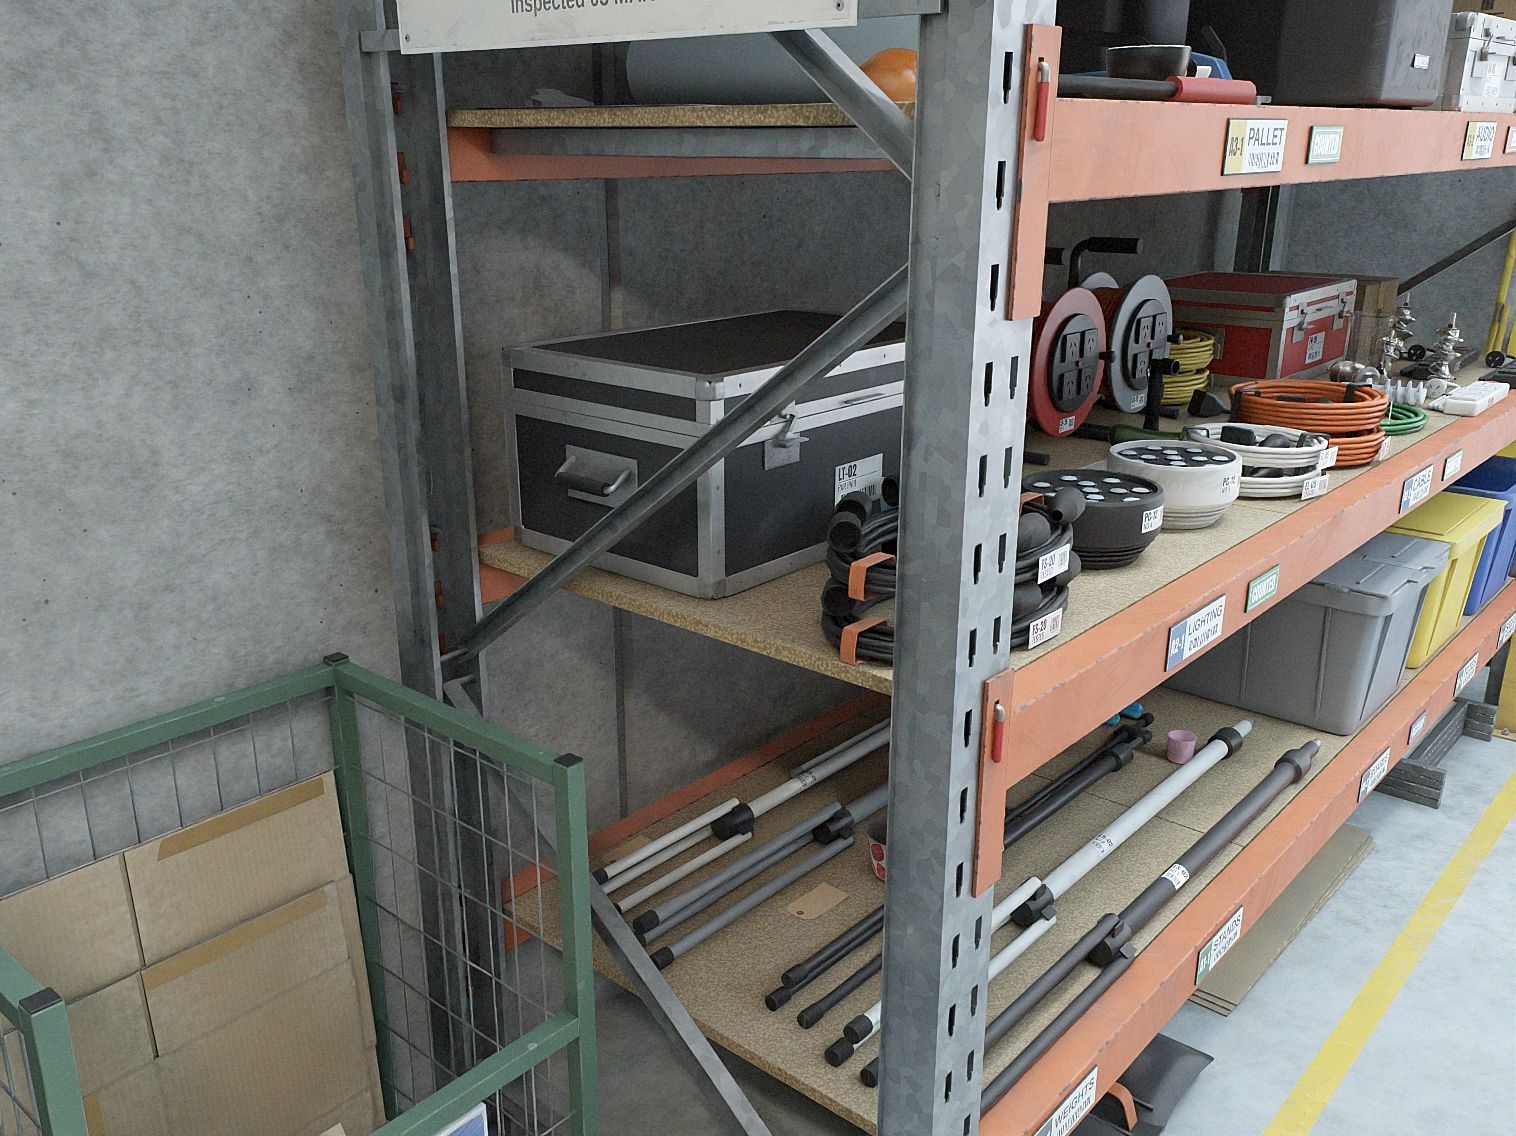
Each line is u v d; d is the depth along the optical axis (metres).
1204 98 1.327
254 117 1.478
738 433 1.291
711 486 1.437
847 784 2.195
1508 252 3.556
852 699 2.678
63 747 1.447
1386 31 1.656
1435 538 2.552
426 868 1.771
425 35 1.345
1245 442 1.955
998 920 1.715
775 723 2.489
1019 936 1.746
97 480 1.430
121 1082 1.512
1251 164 1.337
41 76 1.311
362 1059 1.757
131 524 1.468
